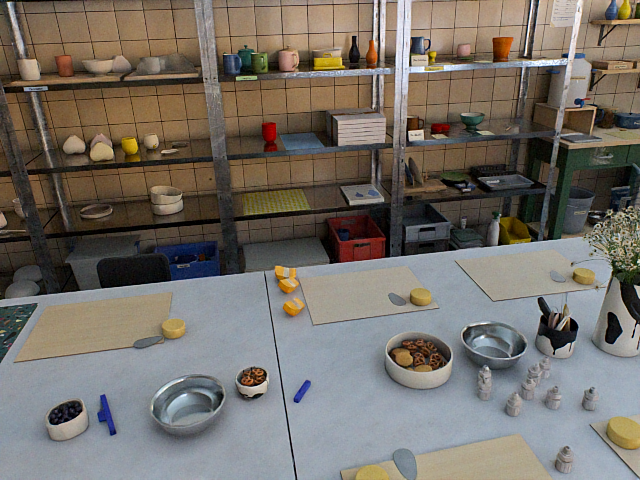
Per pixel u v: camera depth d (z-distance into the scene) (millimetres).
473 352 1243
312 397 1197
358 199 2926
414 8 2953
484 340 1365
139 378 1280
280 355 1349
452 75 3157
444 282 1684
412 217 3452
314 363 1314
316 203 2960
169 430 1069
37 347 1409
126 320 1522
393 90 3129
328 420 1128
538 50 3190
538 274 1707
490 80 3213
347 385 1232
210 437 1092
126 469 1021
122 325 1498
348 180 3321
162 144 2922
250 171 3180
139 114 2924
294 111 3075
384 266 1803
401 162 3068
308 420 1130
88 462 1040
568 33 3178
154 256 2090
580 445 1042
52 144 2896
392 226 3000
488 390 1164
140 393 1228
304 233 3423
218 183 2706
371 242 3056
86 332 1470
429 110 3223
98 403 1200
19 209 2817
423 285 1670
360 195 2989
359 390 1214
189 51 2834
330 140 2887
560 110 2884
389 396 1192
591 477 971
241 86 2961
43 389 1252
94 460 1045
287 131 3117
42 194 3012
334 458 1031
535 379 1199
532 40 3129
